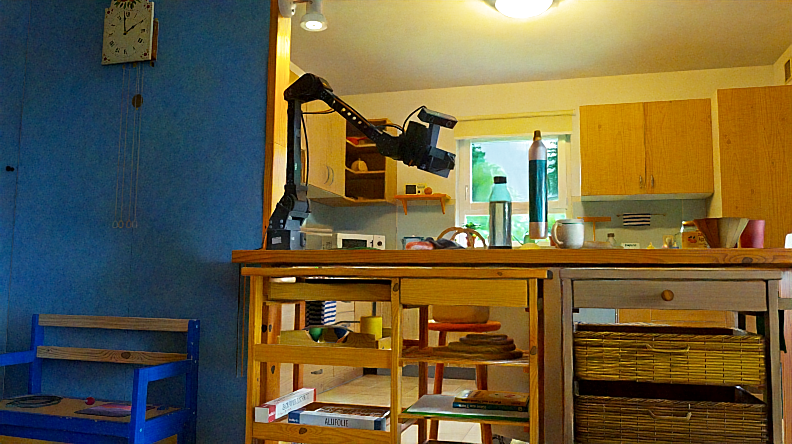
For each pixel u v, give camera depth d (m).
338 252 1.907
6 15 2.752
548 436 2.552
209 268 2.342
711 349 1.604
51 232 2.564
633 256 1.673
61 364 2.488
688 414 1.597
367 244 5.408
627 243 5.067
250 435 1.932
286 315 3.632
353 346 1.923
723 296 1.604
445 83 5.642
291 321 3.693
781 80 4.827
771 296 1.573
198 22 2.461
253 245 2.300
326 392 4.301
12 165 2.657
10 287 2.597
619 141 4.962
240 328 2.283
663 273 1.639
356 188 5.903
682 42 4.597
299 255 1.941
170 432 2.156
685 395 1.919
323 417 1.927
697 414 1.599
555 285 2.578
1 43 2.743
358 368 4.999
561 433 2.500
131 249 2.447
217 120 2.393
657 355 1.640
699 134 4.802
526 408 1.821
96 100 2.564
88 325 2.399
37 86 2.660
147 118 2.484
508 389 2.738
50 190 2.586
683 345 1.624
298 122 2.084
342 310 4.489
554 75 5.382
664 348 1.636
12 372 2.553
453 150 5.693
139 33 2.405
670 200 5.134
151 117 2.479
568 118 5.415
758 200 4.437
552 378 2.557
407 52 4.890
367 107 5.965
